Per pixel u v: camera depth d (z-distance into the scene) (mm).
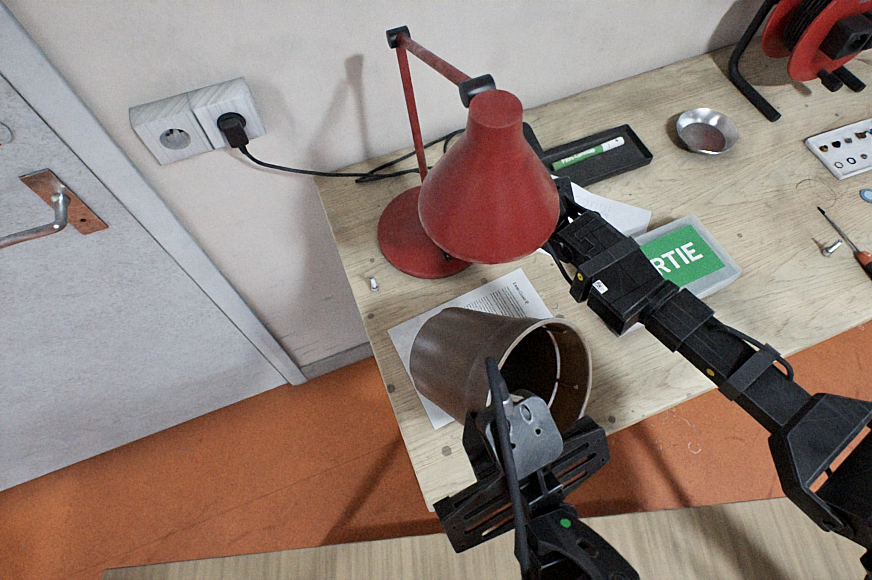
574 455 426
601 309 496
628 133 986
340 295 1358
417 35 804
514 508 346
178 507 1522
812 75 984
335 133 903
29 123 692
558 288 835
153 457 1593
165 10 640
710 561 616
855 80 1025
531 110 1031
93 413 1380
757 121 1000
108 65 668
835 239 866
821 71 978
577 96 1047
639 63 1053
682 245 812
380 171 965
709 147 968
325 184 954
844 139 968
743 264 847
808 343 779
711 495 1498
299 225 1067
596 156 965
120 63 671
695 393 747
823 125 990
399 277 853
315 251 1160
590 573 329
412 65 847
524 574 353
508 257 480
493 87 430
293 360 1561
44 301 973
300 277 1221
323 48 762
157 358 1279
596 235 517
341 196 939
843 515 375
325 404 1659
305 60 767
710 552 620
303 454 1585
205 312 1196
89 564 1455
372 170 959
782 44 993
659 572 612
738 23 1067
